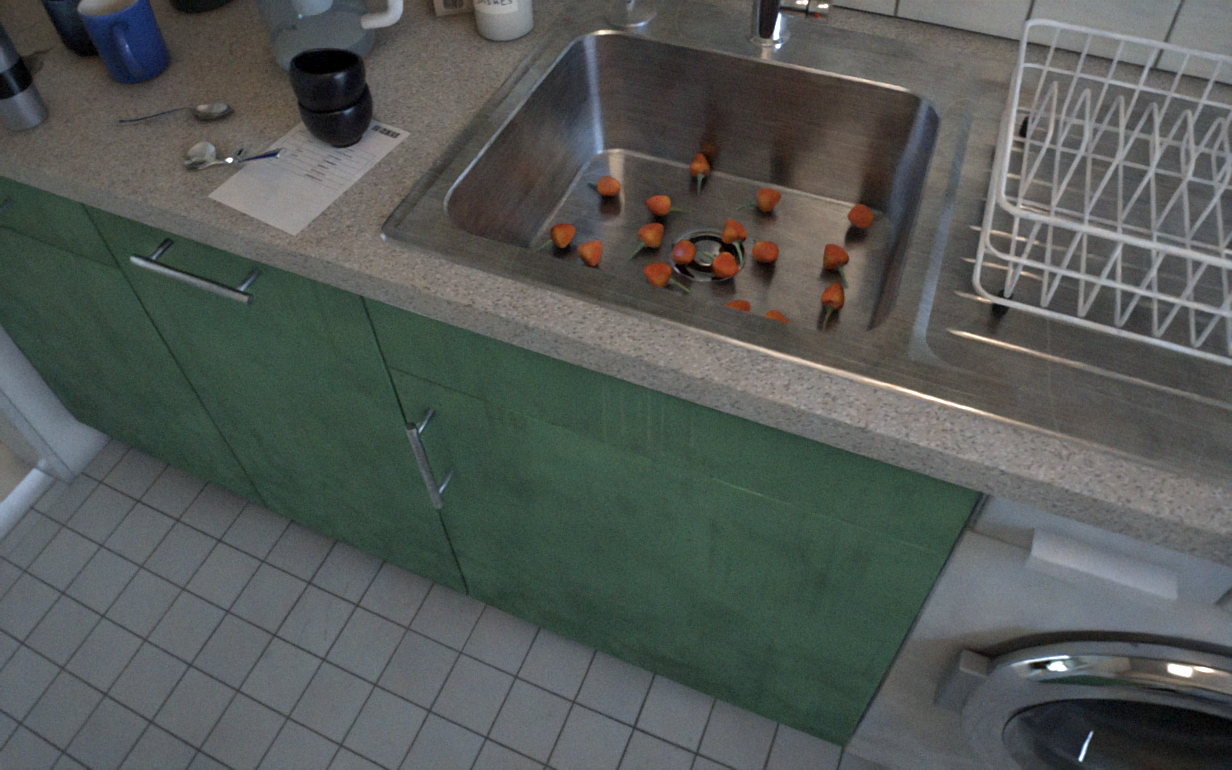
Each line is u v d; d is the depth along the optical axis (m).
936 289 0.774
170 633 1.483
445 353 0.897
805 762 1.309
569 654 1.442
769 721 1.354
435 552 1.312
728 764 1.313
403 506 1.235
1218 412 0.670
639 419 0.835
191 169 0.929
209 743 1.355
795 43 1.043
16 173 0.978
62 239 1.102
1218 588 0.705
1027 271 0.780
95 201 0.941
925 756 1.192
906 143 1.007
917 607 0.869
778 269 1.026
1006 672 0.886
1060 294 0.763
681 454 0.848
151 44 1.037
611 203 1.117
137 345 1.242
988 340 0.729
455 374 0.918
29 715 1.386
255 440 1.302
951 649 0.957
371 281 0.818
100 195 0.926
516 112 0.974
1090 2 0.967
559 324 0.759
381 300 0.833
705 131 1.117
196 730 1.369
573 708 1.381
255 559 1.578
